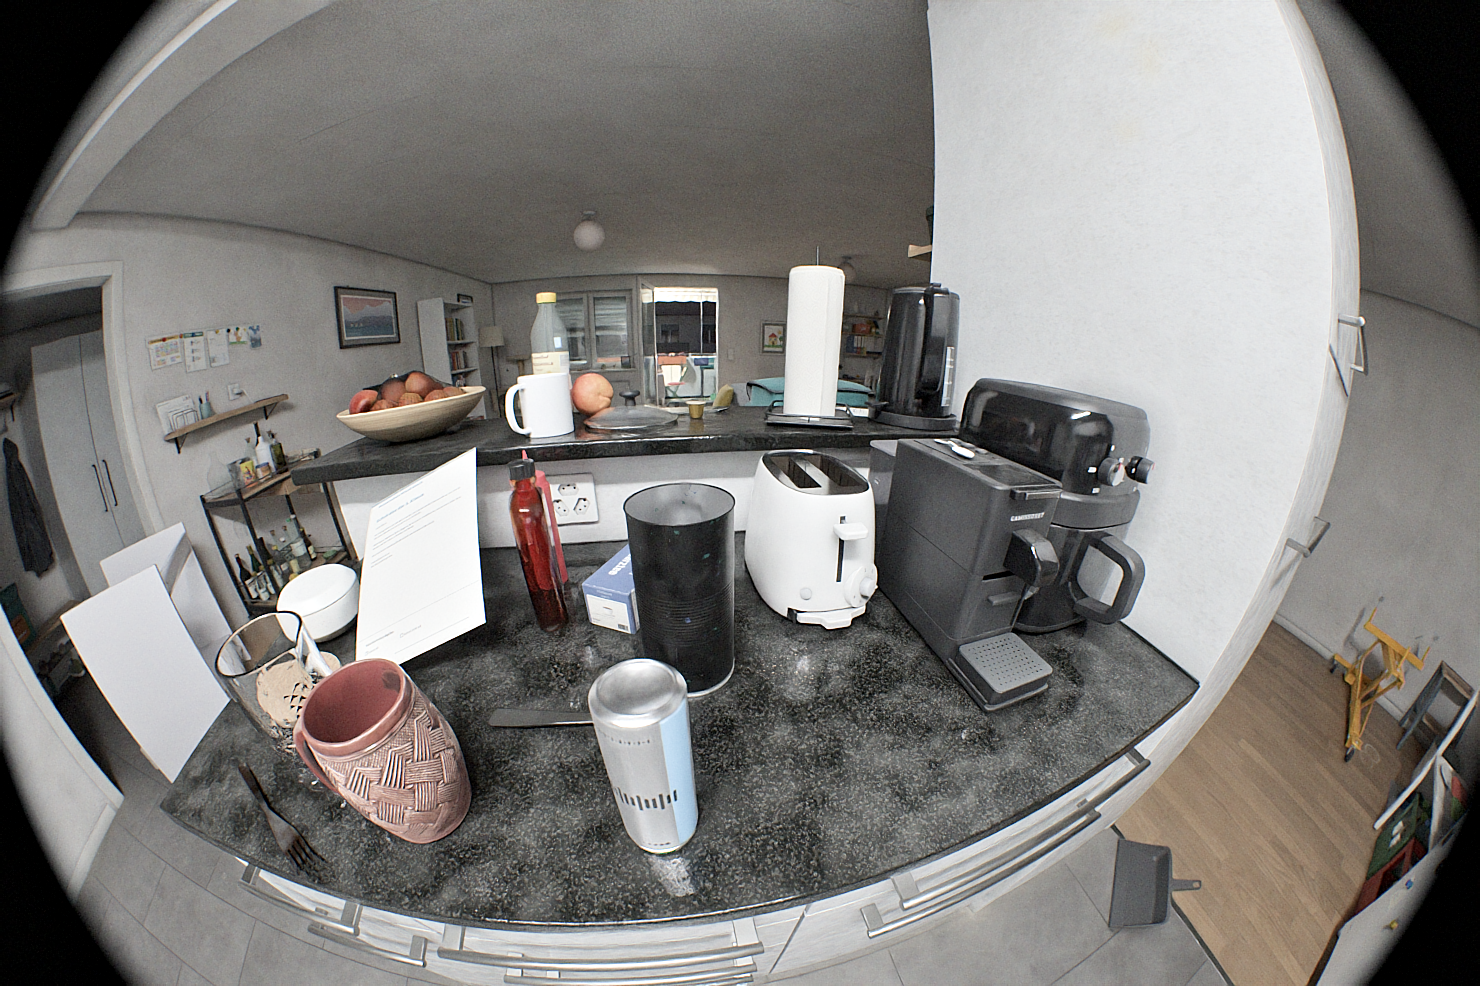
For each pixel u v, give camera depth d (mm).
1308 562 1208
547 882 208
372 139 950
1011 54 415
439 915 163
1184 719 384
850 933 432
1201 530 346
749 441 619
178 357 798
